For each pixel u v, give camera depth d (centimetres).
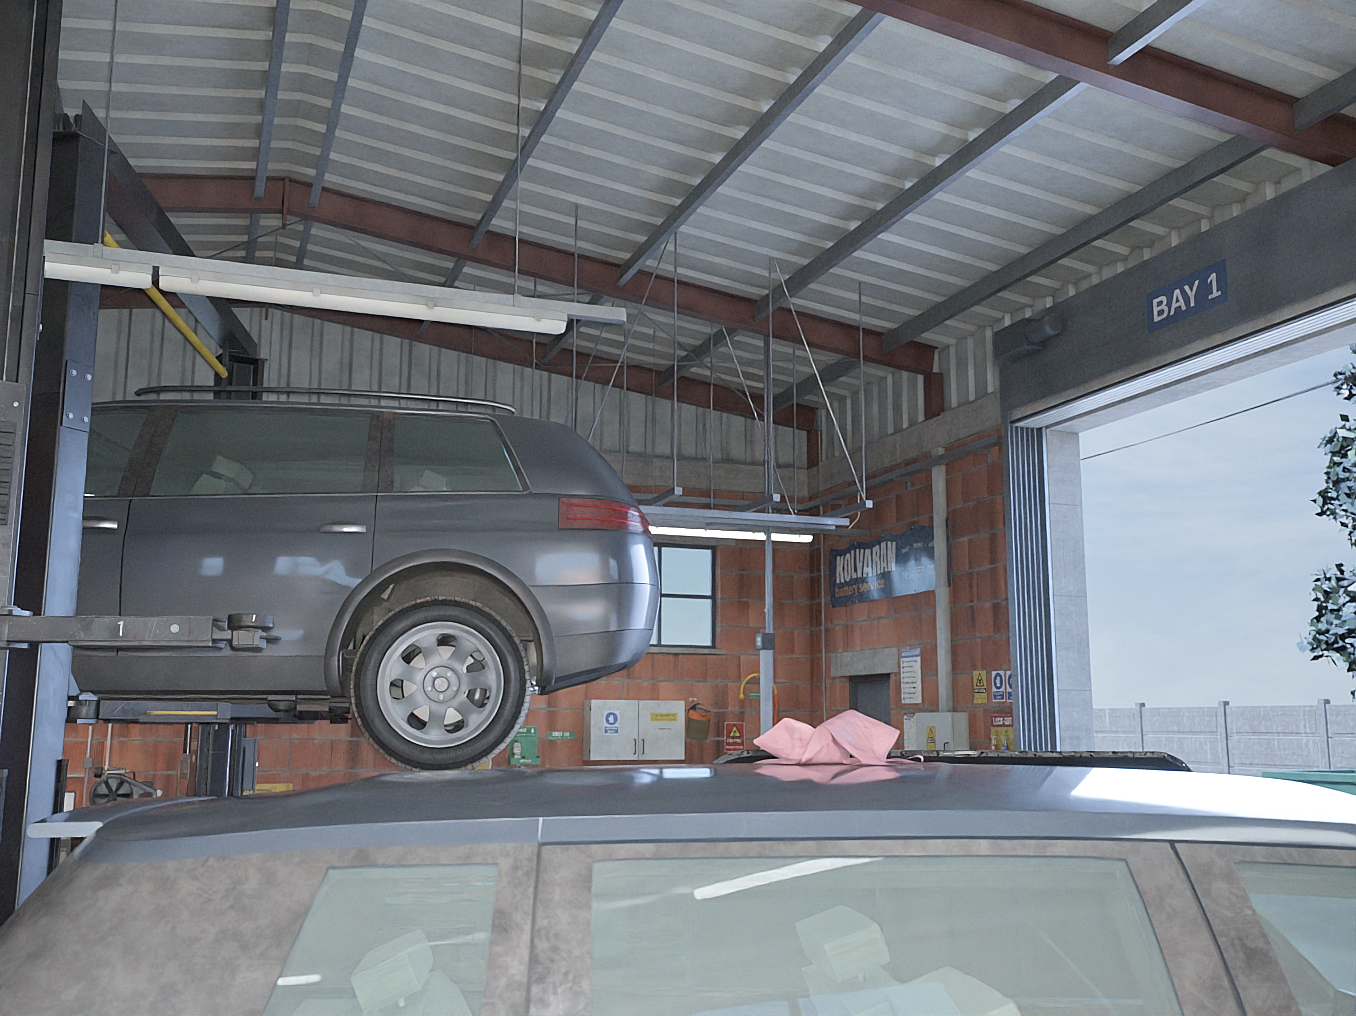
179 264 472.7
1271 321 671.4
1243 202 753.8
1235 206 756.4
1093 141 709.6
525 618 621.8
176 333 1071.8
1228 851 179.0
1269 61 620.9
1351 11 583.4
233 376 827.2
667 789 192.1
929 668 1015.3
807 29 645.9
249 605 569.7
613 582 590.5
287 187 882.7
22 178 395.3
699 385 1207.8
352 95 763.6
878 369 1122.1
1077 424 873.4
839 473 1174.0
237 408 607.5
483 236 931.4
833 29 638.0
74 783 987.2
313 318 1114.2
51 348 509.4
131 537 567.6
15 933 164.7
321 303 488.1
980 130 718.3
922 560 1029.1
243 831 172.0
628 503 607.7
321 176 837.4
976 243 850.0
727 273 950.3
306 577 572.6
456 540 581.4
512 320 511.4
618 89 724.0
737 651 1186.8
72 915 162.6
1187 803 189.7
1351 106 649.0
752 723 1180.9
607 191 843.5
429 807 181.0
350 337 1123.6
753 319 986.1
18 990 155.6
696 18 643.5
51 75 402.4
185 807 208.7
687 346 1117.3
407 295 497.6
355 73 738.4
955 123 714.4
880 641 1090.5
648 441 1203.2
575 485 602.6
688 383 1204.2
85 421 511.2
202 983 156.1
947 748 956.9
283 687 567.8
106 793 947.6
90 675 559.2
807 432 1242.9
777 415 1230.7
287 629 571.2
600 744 1105.5
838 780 201.1
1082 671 869.6
